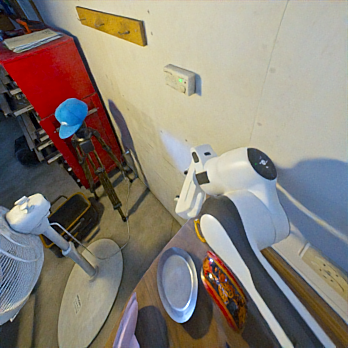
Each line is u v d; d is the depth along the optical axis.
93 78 1.559
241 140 0.603
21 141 2.384
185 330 0.727
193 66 0.601
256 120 0.521
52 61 1.281
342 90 0.359
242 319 0.667
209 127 0.694
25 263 0.816
